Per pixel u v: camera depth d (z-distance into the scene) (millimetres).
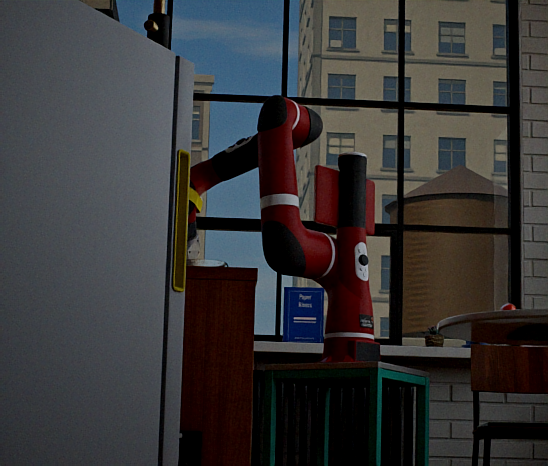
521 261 5382
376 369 3339
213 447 2767
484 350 4560
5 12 1522
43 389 1542
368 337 3533
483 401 5227
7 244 1501
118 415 1672
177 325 1808
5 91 1514
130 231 1722
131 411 1698
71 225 1611
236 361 2803
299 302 5155
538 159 5423
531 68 5492
